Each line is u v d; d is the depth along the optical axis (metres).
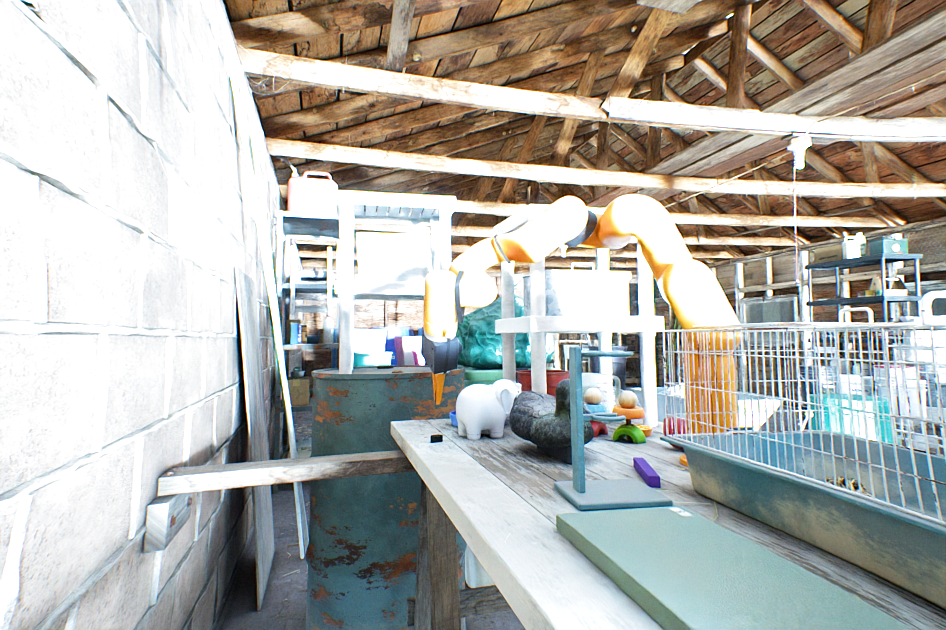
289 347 4.034
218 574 2.109
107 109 0.990
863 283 7.363
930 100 3.544
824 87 3.235
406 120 4.814
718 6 5.053
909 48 2.921
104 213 0.981
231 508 2.372
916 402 5.173
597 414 0.953
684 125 3.411
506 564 0.656
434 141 5.551
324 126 4.504
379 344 7.040
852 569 0.674
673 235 1.176
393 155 4.160
